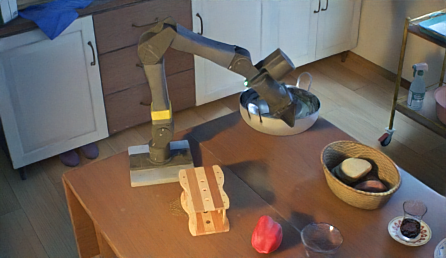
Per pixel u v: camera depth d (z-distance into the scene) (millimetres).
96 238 1940
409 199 1608
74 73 2764
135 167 1715
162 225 1538
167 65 3050
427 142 3172
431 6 3303
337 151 1723
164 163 1726
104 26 2738
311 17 3563
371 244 1463
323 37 3717
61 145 2907
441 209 1569
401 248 1448
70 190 1789
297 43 3600
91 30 2709
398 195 1624
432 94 3124
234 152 1815
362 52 3928
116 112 3005
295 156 1792
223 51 1542
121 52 2857
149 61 1535
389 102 3543
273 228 1427
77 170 1748
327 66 3961
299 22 3527
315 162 1764
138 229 1526
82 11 2626
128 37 2839
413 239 1468
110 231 1520
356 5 3741
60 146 2907
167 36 1499
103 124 2993
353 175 1619
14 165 2805
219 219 1544
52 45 2634
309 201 1611
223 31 3155
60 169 3016
